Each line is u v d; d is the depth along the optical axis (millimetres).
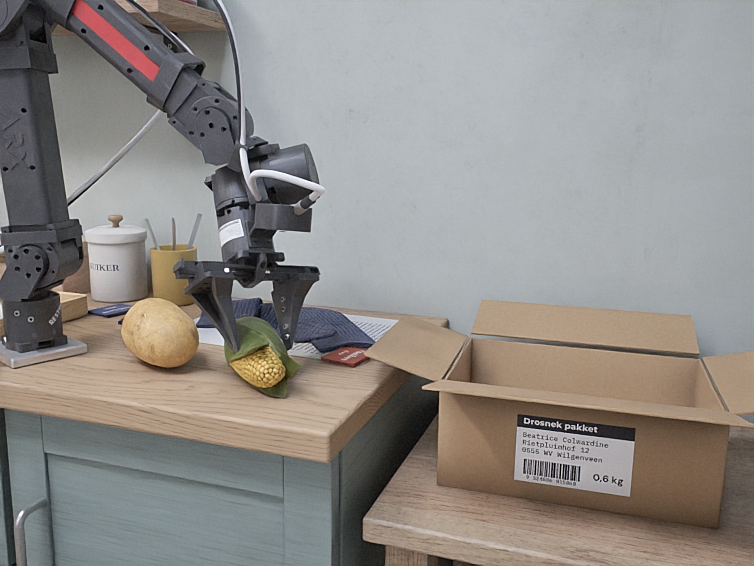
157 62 752
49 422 767
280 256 767
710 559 630
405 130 1018
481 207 1002
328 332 925
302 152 766
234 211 764
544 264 988
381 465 801
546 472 714
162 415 689
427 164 1017
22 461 790
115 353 853
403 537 675
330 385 754
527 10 935
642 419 678
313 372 795
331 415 673
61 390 730
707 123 891
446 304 1046
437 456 746
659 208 927
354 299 1093
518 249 996
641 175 926
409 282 1058
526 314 940
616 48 909
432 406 1009
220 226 772
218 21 1049
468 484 741
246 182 740
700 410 641
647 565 619
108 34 750
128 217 1202
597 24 911
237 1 1066
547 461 712
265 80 1075
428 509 703
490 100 972
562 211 967
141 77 756
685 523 686
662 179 919
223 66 1093
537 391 686
